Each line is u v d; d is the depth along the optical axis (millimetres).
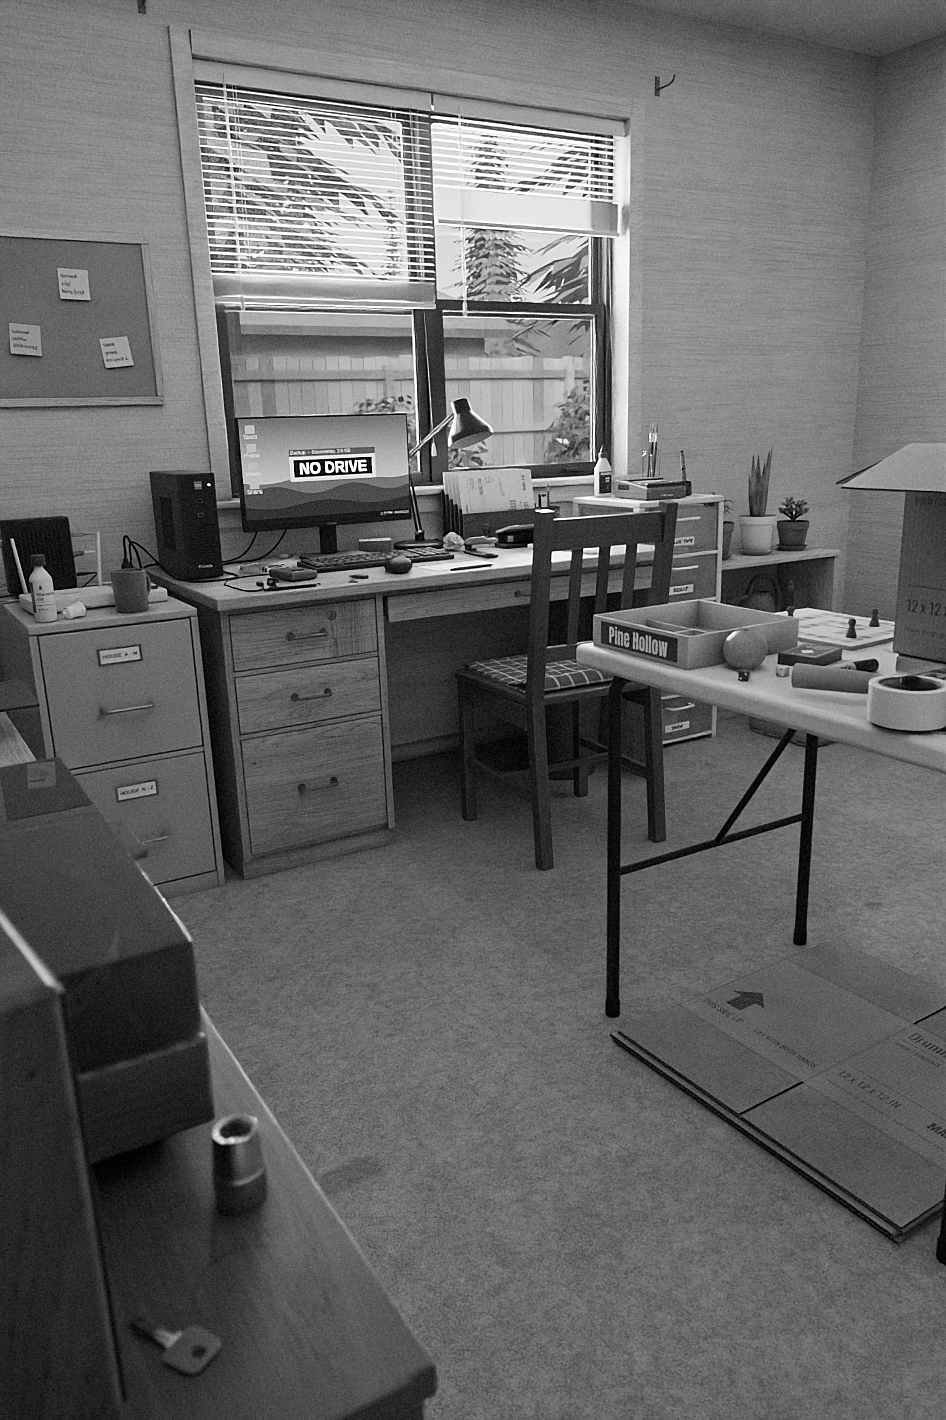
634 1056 1911
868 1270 1422
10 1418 426
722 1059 1852
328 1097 1823
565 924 2420
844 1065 1825
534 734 2634
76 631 2365
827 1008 2001
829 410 4325
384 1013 2077
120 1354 460
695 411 3964
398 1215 1546
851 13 3593
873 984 2080
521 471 3457
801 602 4103
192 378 2995
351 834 2830
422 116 3260
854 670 1444
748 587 4070
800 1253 1454
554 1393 1256
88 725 2417
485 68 3241
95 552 2964
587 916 2455
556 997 2116
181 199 2876
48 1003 401
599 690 2712
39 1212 416
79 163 2731
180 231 2893
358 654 2702
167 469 3015
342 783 2759
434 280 3440
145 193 2827
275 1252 564
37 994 399
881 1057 1845
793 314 4109
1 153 2637
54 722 2376
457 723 3667
